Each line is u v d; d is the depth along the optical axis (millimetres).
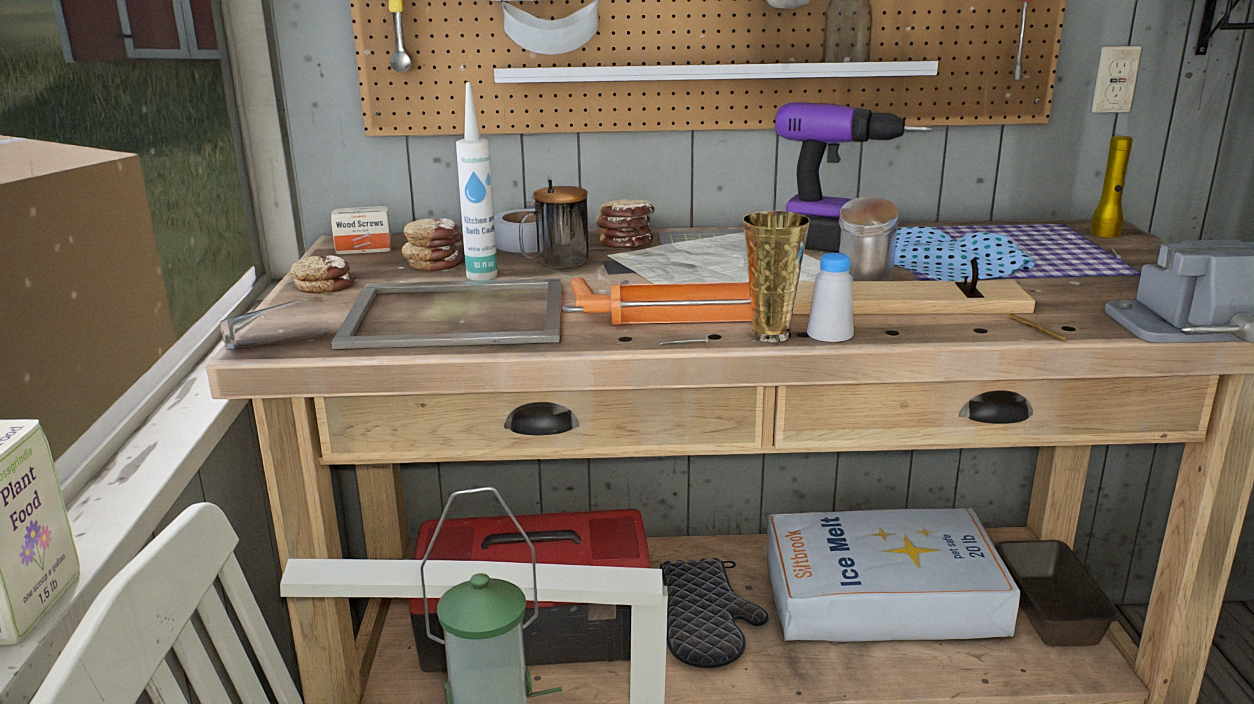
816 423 1416
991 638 1754
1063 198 1867
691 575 1889
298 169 1803
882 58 1736
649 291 1415
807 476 2079
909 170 1838
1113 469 2094
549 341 1347
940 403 1410
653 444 1421
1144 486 2113
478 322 1422
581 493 2078
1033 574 1913
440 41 1703
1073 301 1469
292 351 1333
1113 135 1827
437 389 1317
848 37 1721
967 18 1715
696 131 1799
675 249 1719
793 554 1828
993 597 1706
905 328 1378
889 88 1756
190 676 1069
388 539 1980
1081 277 1568
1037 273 1583
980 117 1780
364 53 1707
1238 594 2228
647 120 1765
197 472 1342
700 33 1711
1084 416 1425
